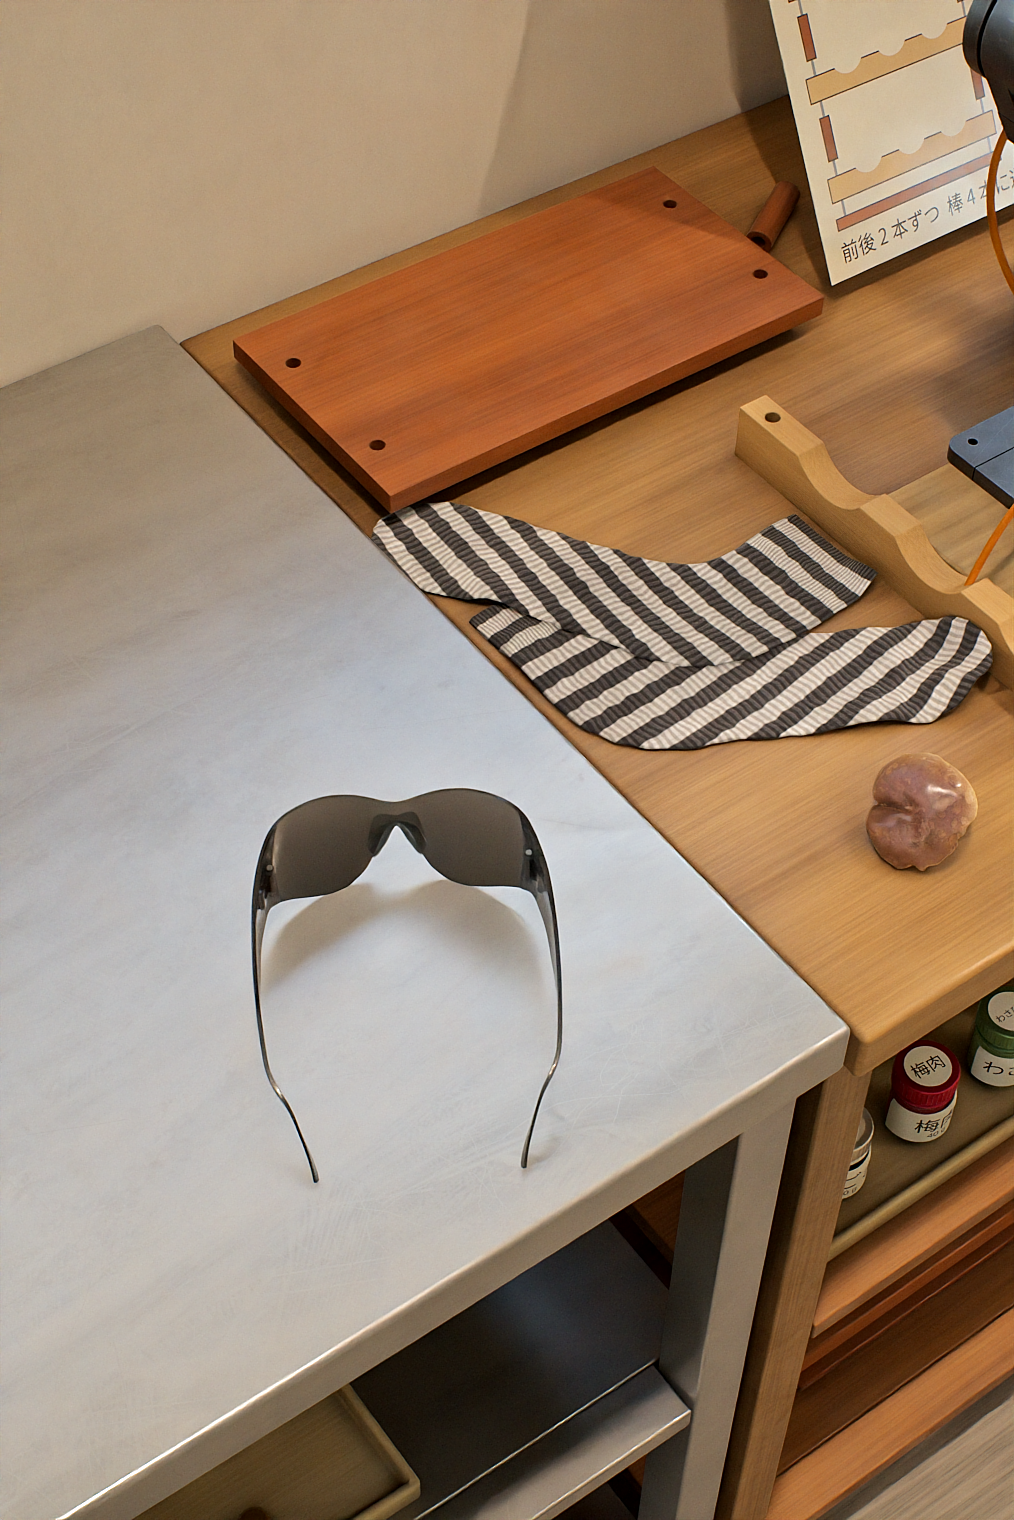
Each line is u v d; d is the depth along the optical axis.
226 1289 0.973
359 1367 0.975
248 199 1.398
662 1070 1.051
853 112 1.418
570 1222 1.012
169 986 1.077
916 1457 1.794
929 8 1.430
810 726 1.215
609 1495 1.664
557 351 1.376
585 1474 1.319
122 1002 1.070
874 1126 1.473
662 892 1.119
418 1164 1.015
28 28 1.229
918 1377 1.730
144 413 1.350
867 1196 1.439
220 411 1.353
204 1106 1.033
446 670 1.216
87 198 1.324
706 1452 1.413
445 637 1.232
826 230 1.427
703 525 1.324
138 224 1.359
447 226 1.516
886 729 1.221
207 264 1.411
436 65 1.421
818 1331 1.394
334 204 1.443
